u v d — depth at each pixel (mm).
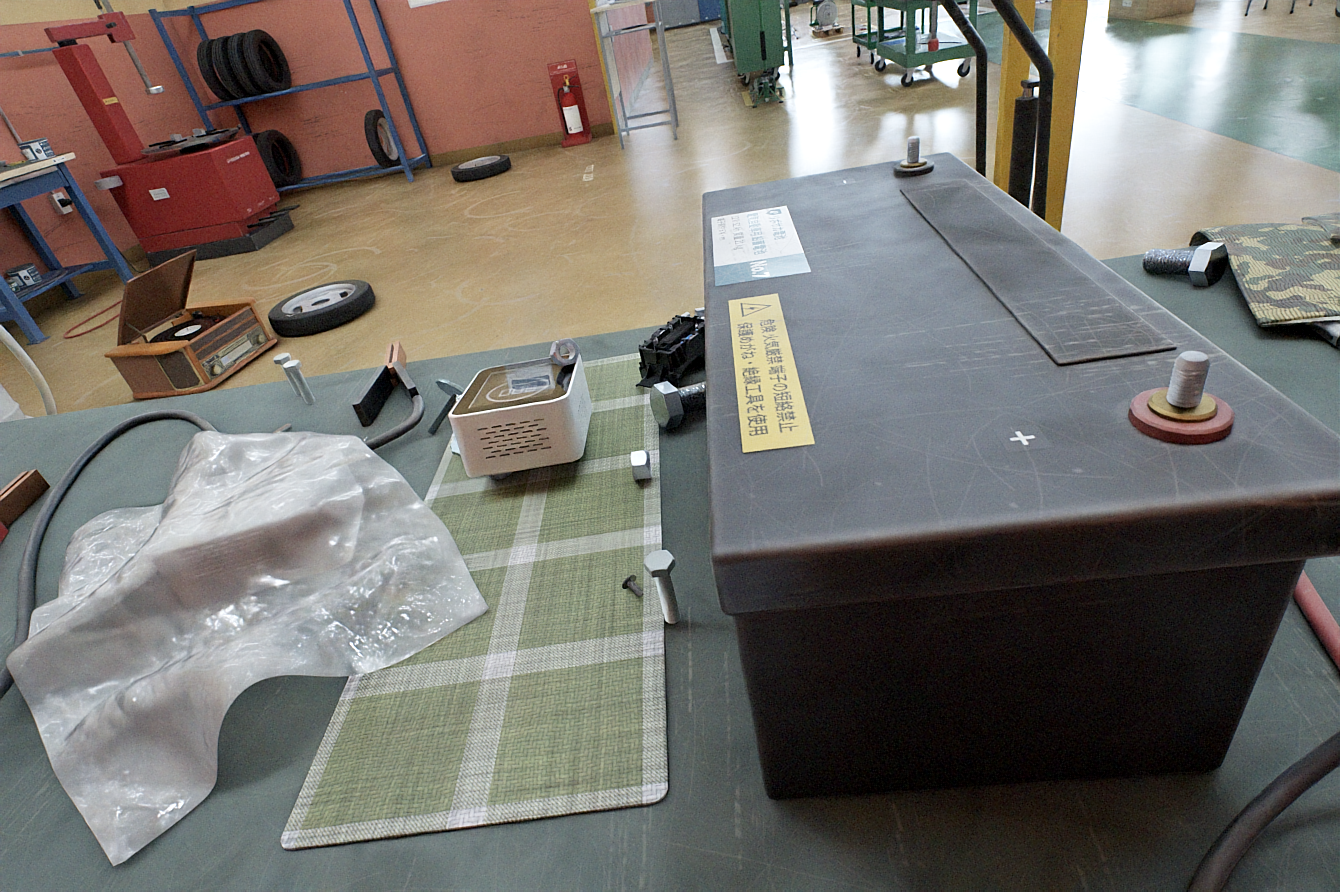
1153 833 240
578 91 5960
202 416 662
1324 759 227
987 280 290
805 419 230
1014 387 226
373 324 3166
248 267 4426
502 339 2771
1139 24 6228
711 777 283
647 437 497
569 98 5850
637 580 380
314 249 4523
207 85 6016
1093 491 181
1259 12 5744
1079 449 195
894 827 255
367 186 6084
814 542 183
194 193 4578
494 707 327
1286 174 2806
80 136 4799
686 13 16069
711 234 406
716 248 383
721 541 189
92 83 4406
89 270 4421
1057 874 234
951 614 211
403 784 302
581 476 471
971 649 219
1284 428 188
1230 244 565
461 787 296
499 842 276
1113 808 248
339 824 291
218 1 5678
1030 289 277
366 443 539
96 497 565
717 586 191
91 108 4479
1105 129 3745
